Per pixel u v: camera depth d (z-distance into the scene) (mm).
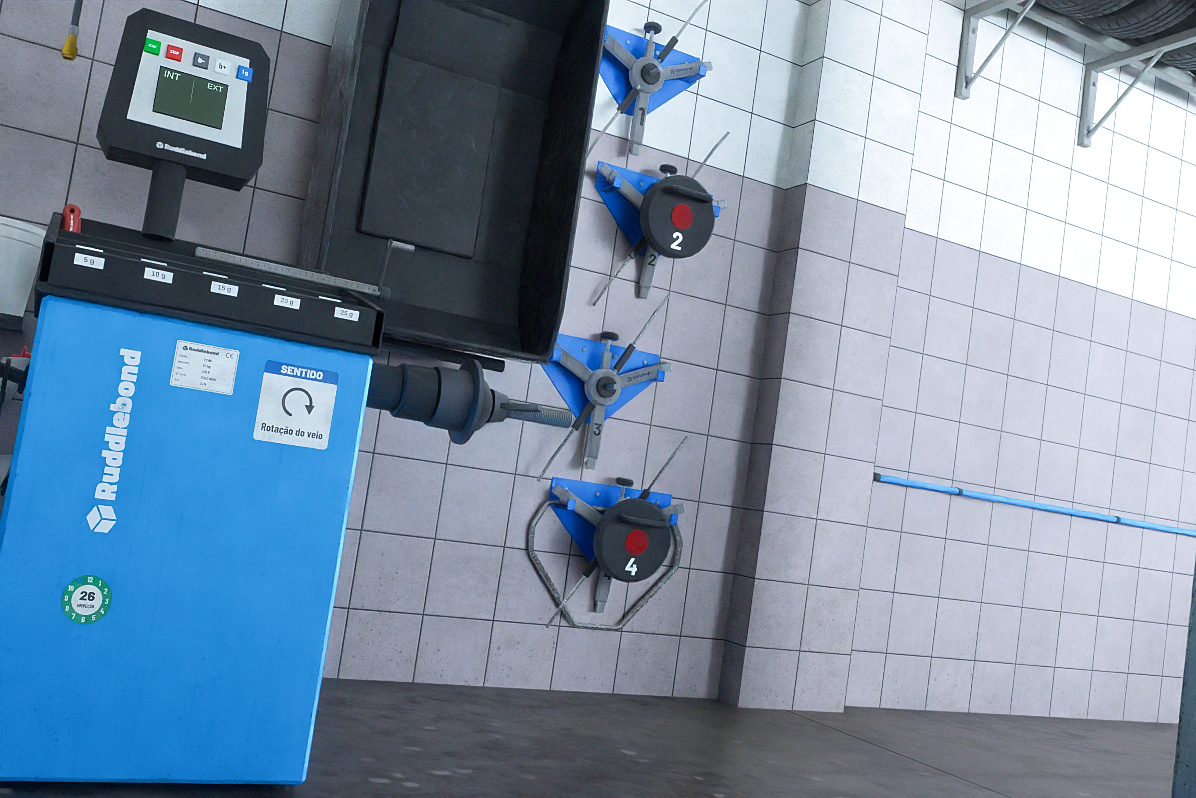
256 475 1776
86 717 1661
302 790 1823
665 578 3217
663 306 3245
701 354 3304
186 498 1727
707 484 3312
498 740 2379
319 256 2373
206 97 2149
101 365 1672
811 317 3359
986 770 2823
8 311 2291
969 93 3766
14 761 1617
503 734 2443
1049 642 3976
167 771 1713
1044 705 3963
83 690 1659
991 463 3848
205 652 1739
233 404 1760
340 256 2658
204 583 1739
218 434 1749
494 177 2856
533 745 2380
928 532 3713
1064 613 4012
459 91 2790
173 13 2629
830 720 3233
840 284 3410
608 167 3091
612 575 2983
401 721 2426
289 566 1799
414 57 2735
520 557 3034
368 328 1848
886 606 3628
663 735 2680
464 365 2192
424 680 2907
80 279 1649
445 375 2106
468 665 2963
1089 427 4076
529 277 2837
